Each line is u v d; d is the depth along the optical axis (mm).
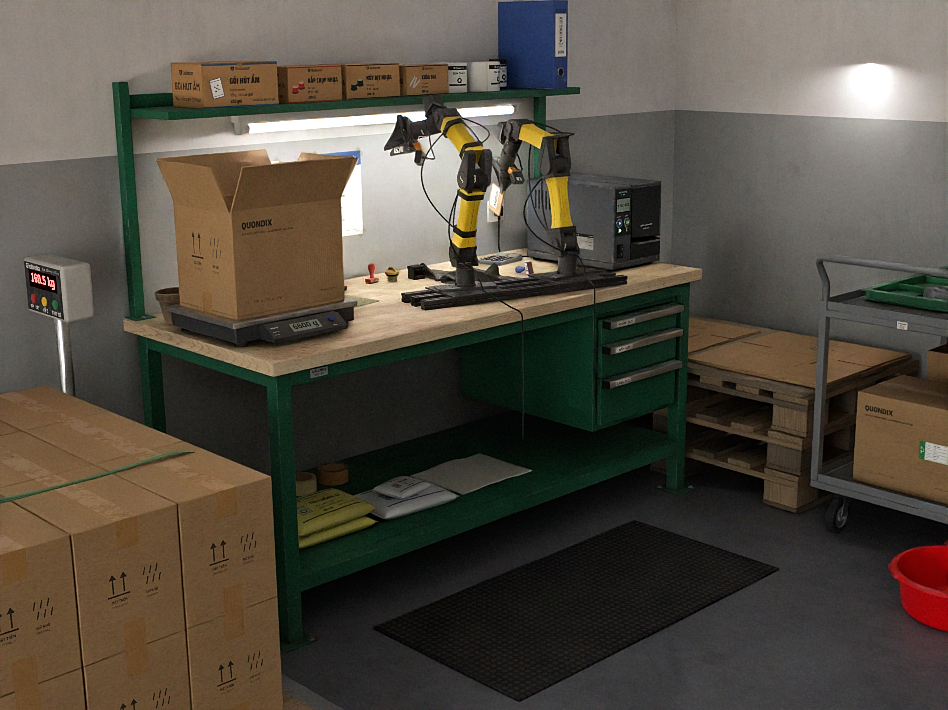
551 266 4831
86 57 3836
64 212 3868
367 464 4657
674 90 5763
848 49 5128
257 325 3670
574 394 4574
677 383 4825
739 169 5595
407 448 4829
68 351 3734
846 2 5099
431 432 5072
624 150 5595
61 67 3788
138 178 4018
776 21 5339
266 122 4309
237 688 2804
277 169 3582
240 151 3994
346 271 4647
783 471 4686
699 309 5880
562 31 4749
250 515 2751
